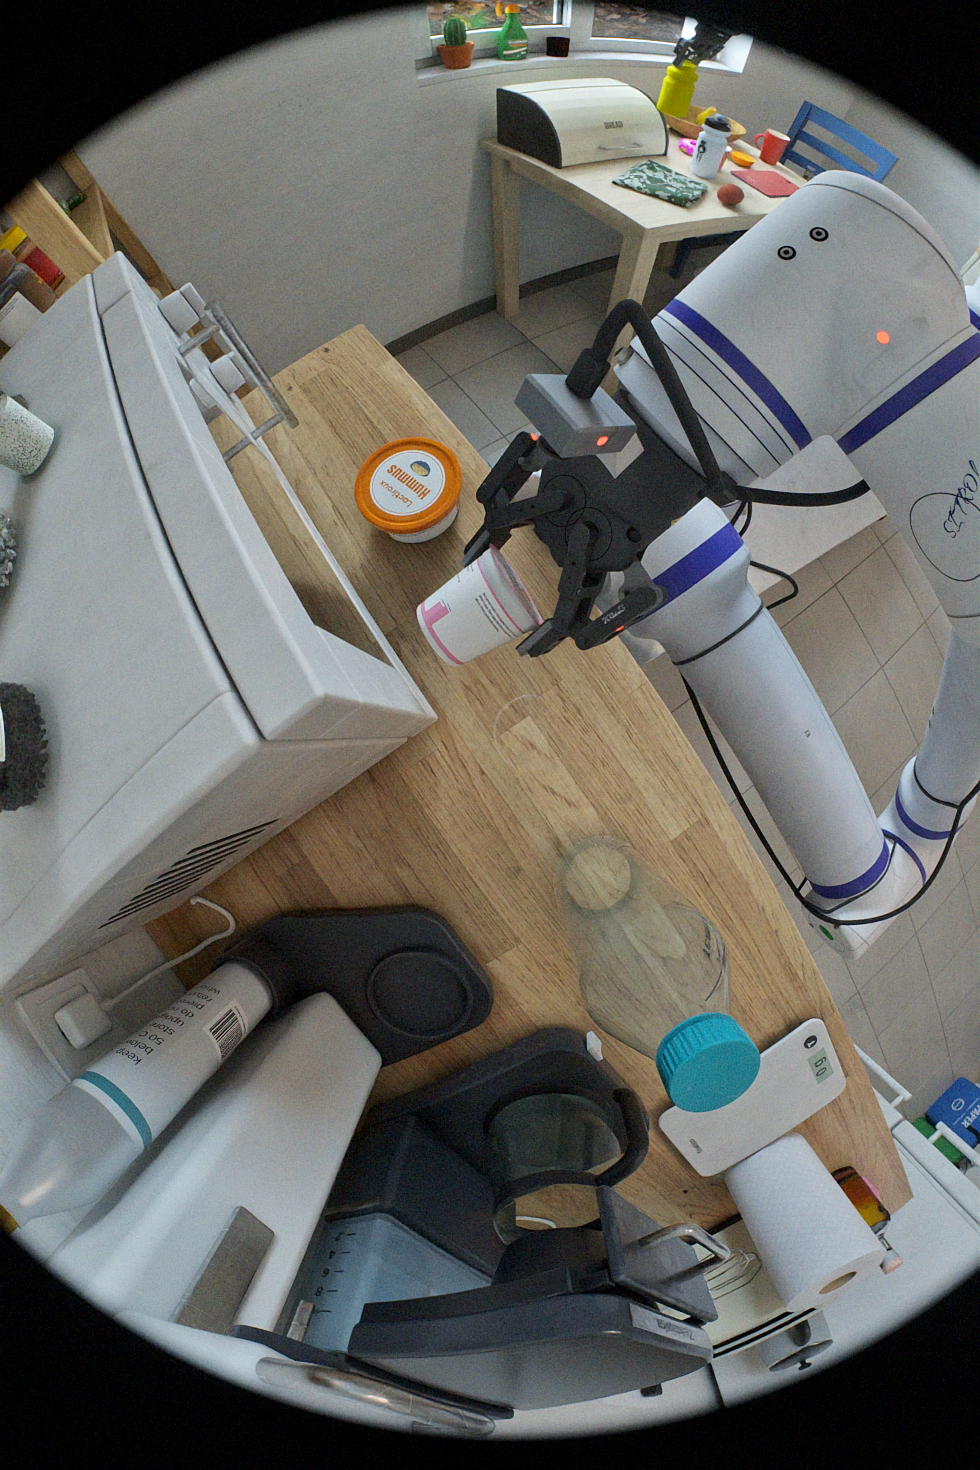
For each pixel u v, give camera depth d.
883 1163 0.397
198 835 0.201
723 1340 0.204
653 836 0.418
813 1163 0.336
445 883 0.417
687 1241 0.396
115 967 0.306
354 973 0.390
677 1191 0.402
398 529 0.379
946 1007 1.280
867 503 0.661
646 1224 0.191
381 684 0.260
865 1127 0.402
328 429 0.432
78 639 0.153
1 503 0.156
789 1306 0.172
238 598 0.155
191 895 0.384
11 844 0.150
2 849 0.150
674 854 0.418
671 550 0.391
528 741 0.421
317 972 0.390
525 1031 0.412
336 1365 0.051
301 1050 0.294
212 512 0.156
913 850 0.463
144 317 0.167
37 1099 0.149
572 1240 0.194
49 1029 0.196
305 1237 0.157
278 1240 0.142
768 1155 0.374
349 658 0.223
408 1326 0.116
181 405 0.167
